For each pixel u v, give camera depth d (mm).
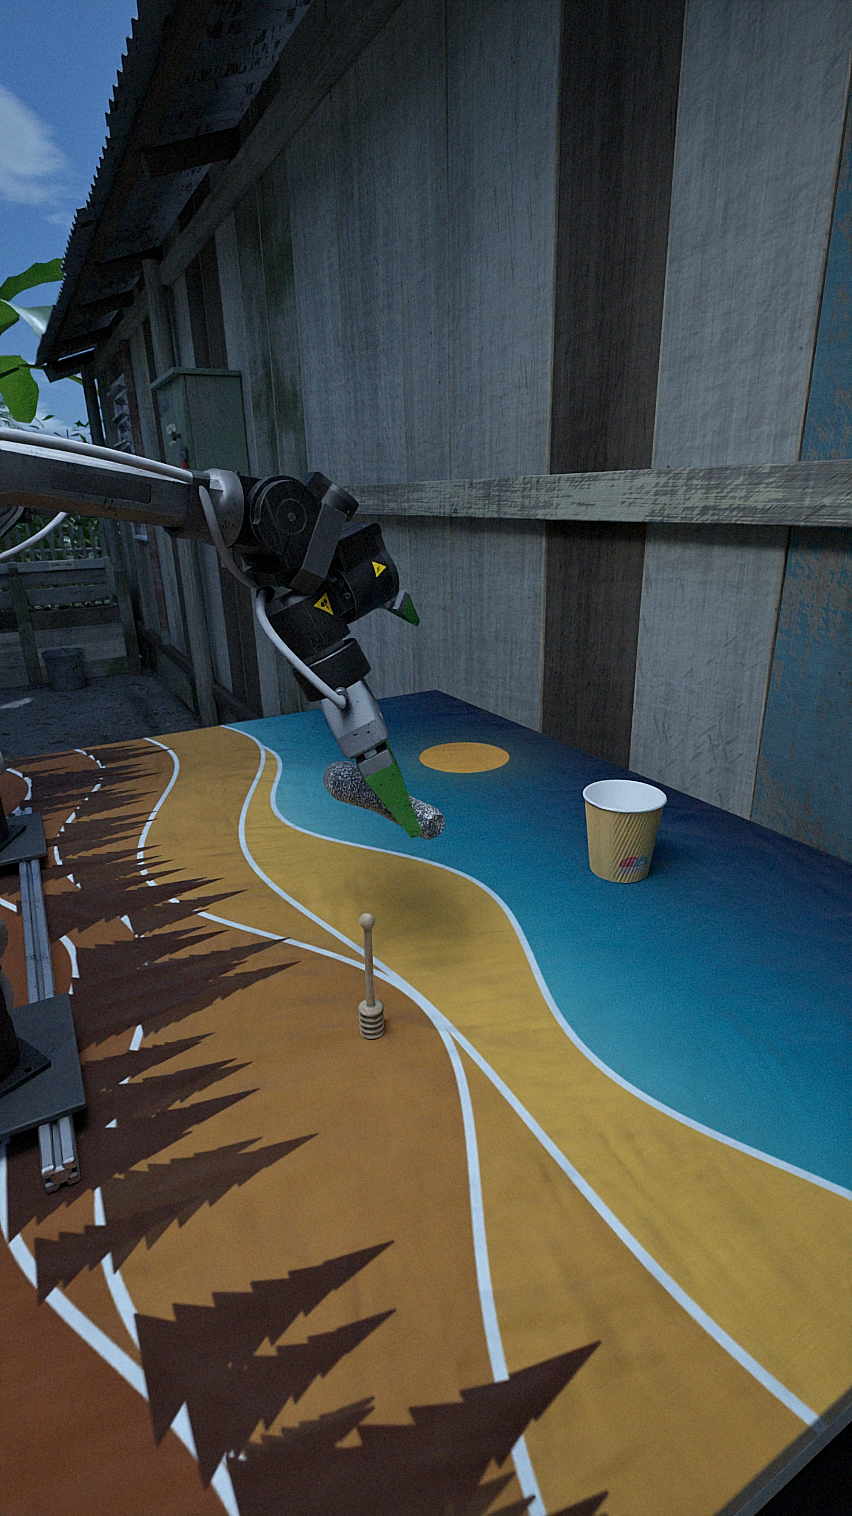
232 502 525
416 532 1761
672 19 941
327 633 594
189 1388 362
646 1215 443
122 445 5079
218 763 1216
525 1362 370
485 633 1577
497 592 1510
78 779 1161
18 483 439
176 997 647
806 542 909
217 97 2192
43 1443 343
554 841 917
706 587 1053
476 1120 513
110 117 2080
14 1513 319
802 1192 455
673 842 907
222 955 705
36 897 776
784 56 828
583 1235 432
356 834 949
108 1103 535
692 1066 556
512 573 1453
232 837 950
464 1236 433
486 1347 377
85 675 5778
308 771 1171
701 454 1020
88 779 1160
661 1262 416
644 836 792
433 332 1543
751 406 941
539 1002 630
